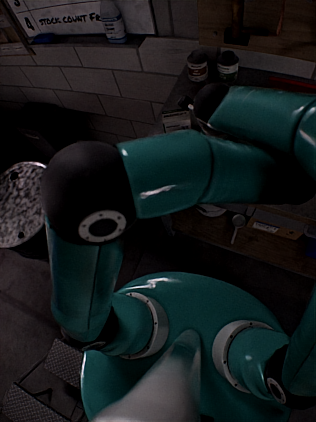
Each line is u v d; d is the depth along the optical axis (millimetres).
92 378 558
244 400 480
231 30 673
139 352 521
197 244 1604
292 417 1117
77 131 2057
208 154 203
